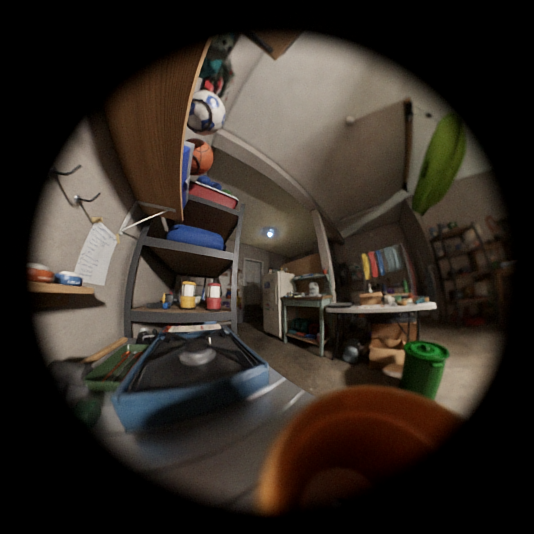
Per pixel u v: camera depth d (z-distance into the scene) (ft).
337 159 3.311
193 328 0.980
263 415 0.301
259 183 5.257
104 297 0.398
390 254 3.273
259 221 9.133
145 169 0.410
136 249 0.891
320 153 3.206
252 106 1.326
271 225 9.816
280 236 11.937
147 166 0.397
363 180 4.052
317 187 5.377
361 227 8.938
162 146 0.316
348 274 10.994
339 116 1.351
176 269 2.990
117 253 0.584
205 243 1.887
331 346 4.337
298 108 1.387
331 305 3.855
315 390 1.897
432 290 2.795
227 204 2.502
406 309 1.649
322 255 5.872
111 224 0.404
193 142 0.818
